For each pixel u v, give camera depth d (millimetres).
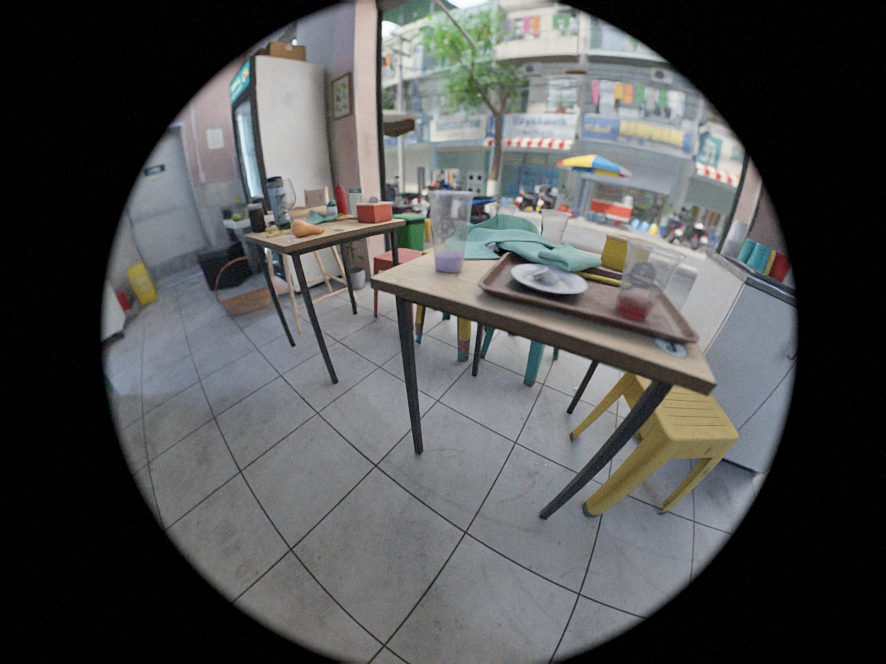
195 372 1129
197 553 441
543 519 673
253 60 904
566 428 978
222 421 895
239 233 2300
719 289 633
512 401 1109
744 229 593
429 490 761
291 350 1364
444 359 1353
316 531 609
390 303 1907
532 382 1176
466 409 1066
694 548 490
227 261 2033
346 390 1129
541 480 789
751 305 487
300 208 1544
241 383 1105
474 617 444
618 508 674
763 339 488
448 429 975
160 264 2131
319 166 1709
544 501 724
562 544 600
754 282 455
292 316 1704
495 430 975
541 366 1322
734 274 548
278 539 564
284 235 880
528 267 485
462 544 617
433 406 1075
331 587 481
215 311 1755
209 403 966
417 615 446
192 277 2559
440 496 744
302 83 1260
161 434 759
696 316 774
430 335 1548
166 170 1770
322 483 747
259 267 2734
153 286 2034
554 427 984
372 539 614
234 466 736
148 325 1529
